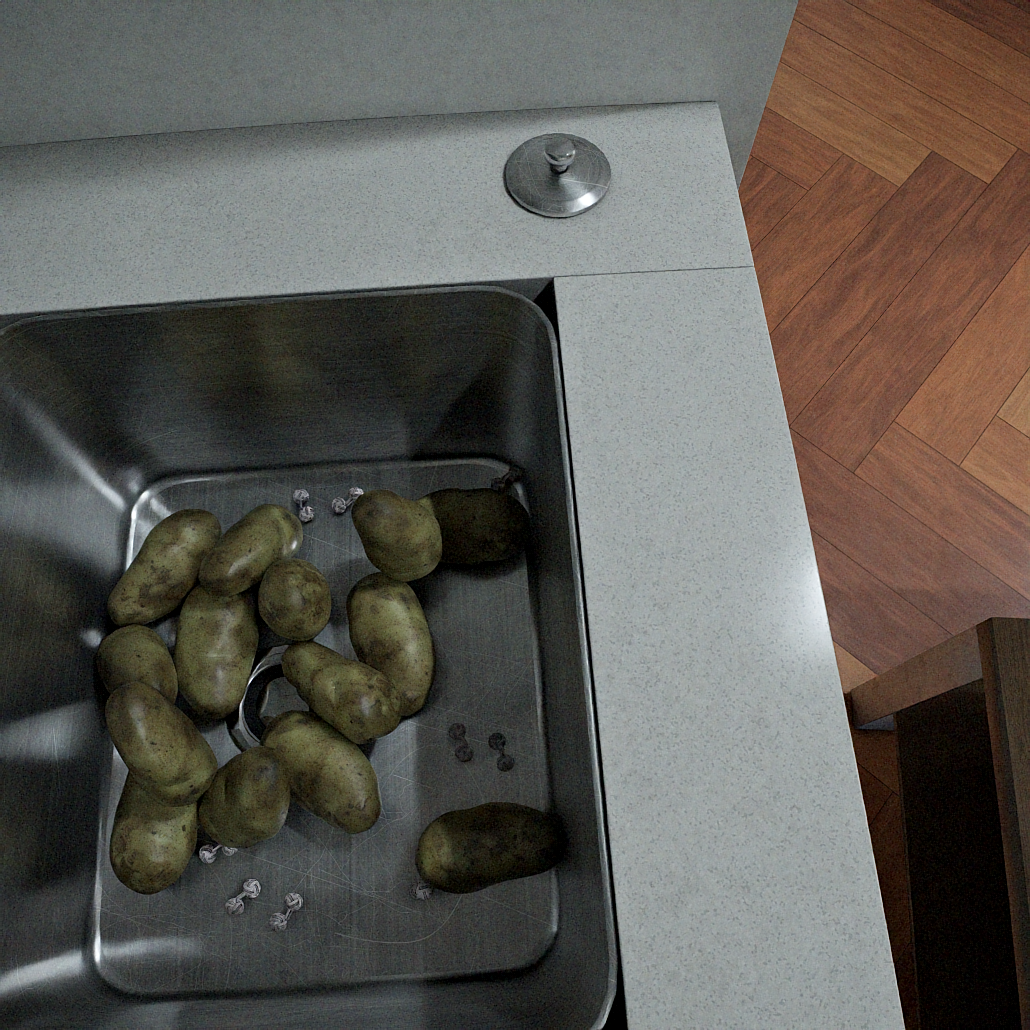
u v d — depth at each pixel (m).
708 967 0.384
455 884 0.551
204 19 0.497
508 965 0.573
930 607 1.371
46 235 0.541
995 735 0.888
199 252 0.534
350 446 0.686
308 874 0.595
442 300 0.532
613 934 0.391
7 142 0.568
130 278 0.527
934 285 1.605
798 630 0.442
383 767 0.622
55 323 0.524
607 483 0.474
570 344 0.507
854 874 0.398
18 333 0.522
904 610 1.370
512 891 0.590
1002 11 1.891
